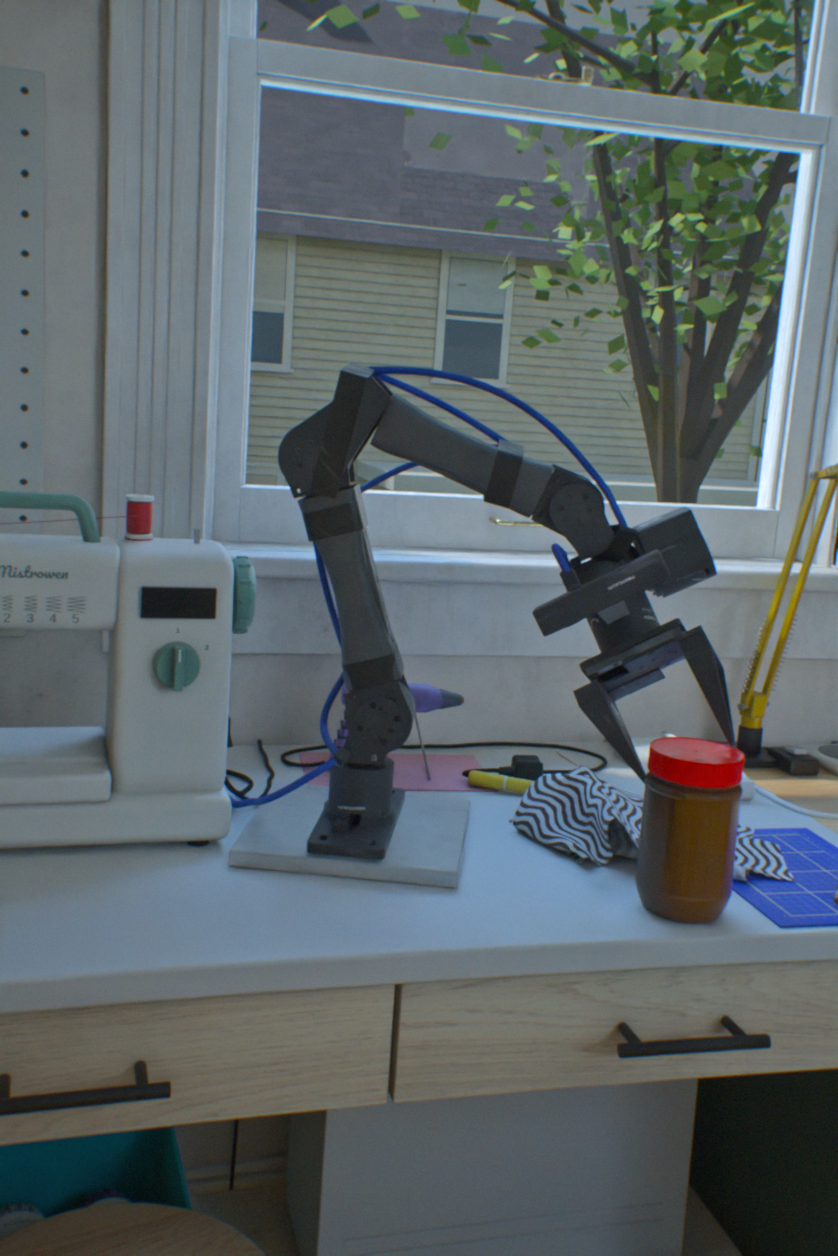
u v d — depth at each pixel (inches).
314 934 43.59
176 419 60.89
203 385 60.81
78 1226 47.93
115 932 42.82
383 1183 59.14
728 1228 69.35
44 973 39.82
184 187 59.23
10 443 59.02
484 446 48.71
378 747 50.43
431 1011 43.87
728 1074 47.55
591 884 49.62
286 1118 69.90
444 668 67.61
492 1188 60.72
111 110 57.64
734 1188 68.76
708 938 45.78
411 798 55.97
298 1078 42.99
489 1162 60.43
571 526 48.74
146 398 60.34
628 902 48.19
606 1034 45.88
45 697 62.38
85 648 62.45
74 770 48.96
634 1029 46.15
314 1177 59.76
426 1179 59.70
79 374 60.08
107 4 57.66
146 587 48.85
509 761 64.62
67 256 59.04
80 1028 40.68
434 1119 59.26
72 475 60.82
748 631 71.23
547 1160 61.26
